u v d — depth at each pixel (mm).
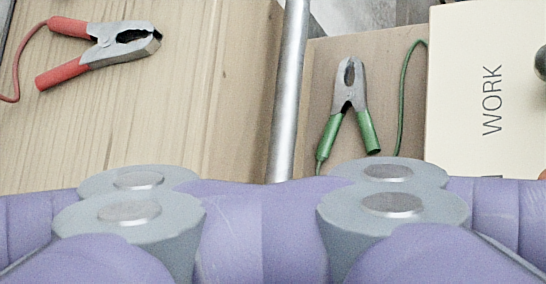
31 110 461
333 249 101
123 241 97
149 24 433
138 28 436
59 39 474
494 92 486
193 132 404
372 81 588
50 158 439
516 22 498
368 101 583
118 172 126
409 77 576
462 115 489
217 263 103
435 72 509
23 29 492
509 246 110
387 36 598
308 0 535
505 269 85
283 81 508
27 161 446
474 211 113
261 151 521
